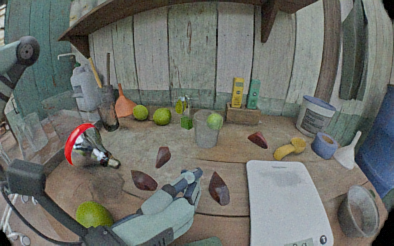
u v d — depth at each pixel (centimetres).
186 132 37.6
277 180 17.8
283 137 32.8
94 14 27.4
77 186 16.1
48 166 15.5
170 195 10.1
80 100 51.1
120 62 52.9
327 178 15.0
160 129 39.2
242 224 13.0
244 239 10.6
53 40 35.2
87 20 29.5
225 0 30.9
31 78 27.2
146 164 25.3
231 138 34.3
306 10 23.4
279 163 21.6
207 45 42.8
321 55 30.2
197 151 29.8
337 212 7.0
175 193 10.7
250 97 38.3
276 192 15.6
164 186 11.0
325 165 18.6
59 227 6.6
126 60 51.8
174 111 52.4
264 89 45.8
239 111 39.1
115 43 48.2
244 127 39.7
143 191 19.0
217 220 14.2
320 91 37.6
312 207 10.3
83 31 38.5
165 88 55.2
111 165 21.5
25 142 20.9
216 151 29.6
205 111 52.1
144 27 42.8
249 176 19.9
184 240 11.4
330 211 8.2
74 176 18.1
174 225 7.9
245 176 21.9
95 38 47.9
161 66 50.5
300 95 42.0
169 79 53.3
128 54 50.2
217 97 52.2
